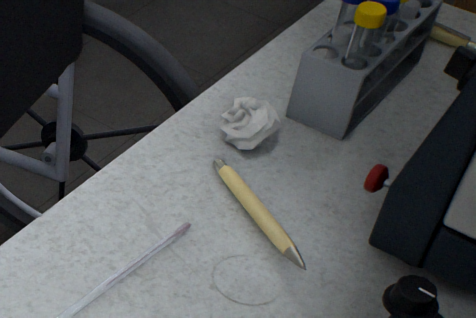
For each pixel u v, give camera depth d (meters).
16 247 0.725
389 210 0.680
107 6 2.642
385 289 0.638
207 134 0.828
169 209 0.759
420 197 0.658
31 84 1.388
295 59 0.912
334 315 0.683
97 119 2.281
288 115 0.844
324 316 0.682
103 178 0.784
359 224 0.751
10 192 1.969
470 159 0.624
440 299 0.697
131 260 0.718
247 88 0.877
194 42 2.524
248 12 2.634
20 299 0.687
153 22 2.589
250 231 0.743
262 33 2.561
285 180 0.787
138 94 2.355
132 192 0.772
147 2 2.661
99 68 2.431
